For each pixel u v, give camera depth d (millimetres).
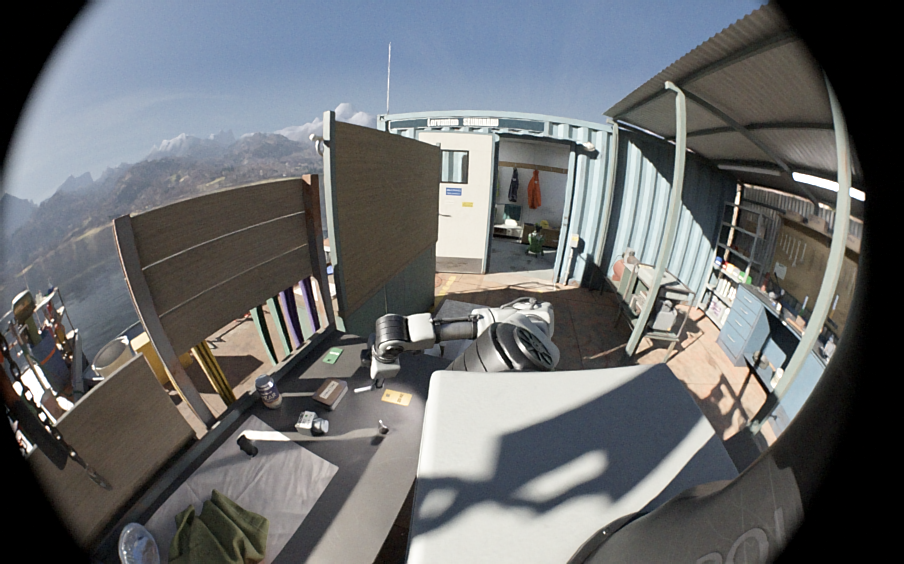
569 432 105
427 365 932
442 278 3716
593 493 71
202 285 579
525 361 213
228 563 174
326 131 919
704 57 482
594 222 3114
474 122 3130
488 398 131
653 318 1805
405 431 662
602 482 75
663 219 2678
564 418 114
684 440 78
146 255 385
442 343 2124
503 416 119
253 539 274
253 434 565
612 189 2759
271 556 257
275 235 848
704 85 722
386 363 552
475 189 3350
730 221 2117
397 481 513
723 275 2370
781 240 1017
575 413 116
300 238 979
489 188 3331
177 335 496
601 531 53
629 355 1868
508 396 132
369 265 1454
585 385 134
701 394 1354
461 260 3784
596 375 141
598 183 2892
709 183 2125
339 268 1182
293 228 931
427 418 122
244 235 713
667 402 107
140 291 352
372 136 1223
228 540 237
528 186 5237
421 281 2414
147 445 300
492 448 102
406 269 2026
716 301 2331
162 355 413
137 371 328
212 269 610
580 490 75
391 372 558
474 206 3448
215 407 1359
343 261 1211
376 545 348
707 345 1950
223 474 411
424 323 504
